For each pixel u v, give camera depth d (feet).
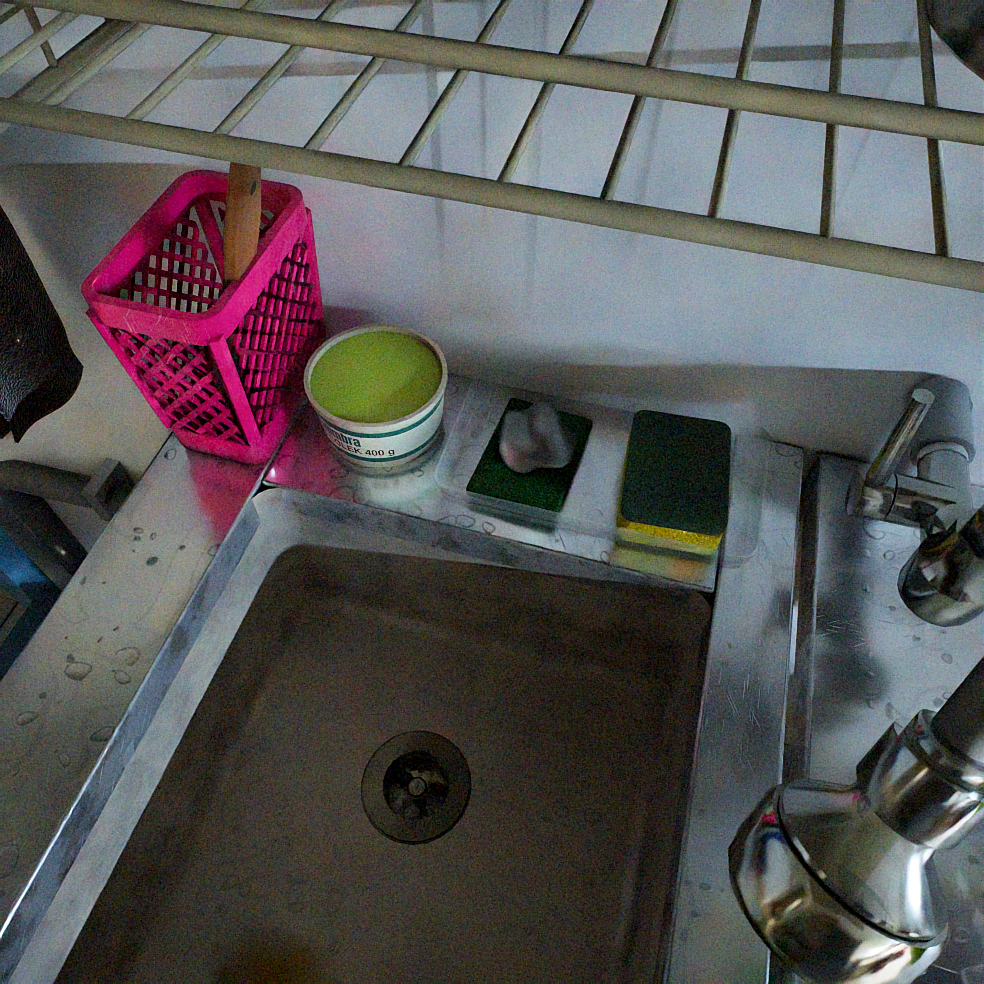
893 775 0.605
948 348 1.423
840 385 1.559
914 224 1.257
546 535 1.575
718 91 0.462
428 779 1.871
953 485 1.326
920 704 1.372
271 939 1.591
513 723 1.855
